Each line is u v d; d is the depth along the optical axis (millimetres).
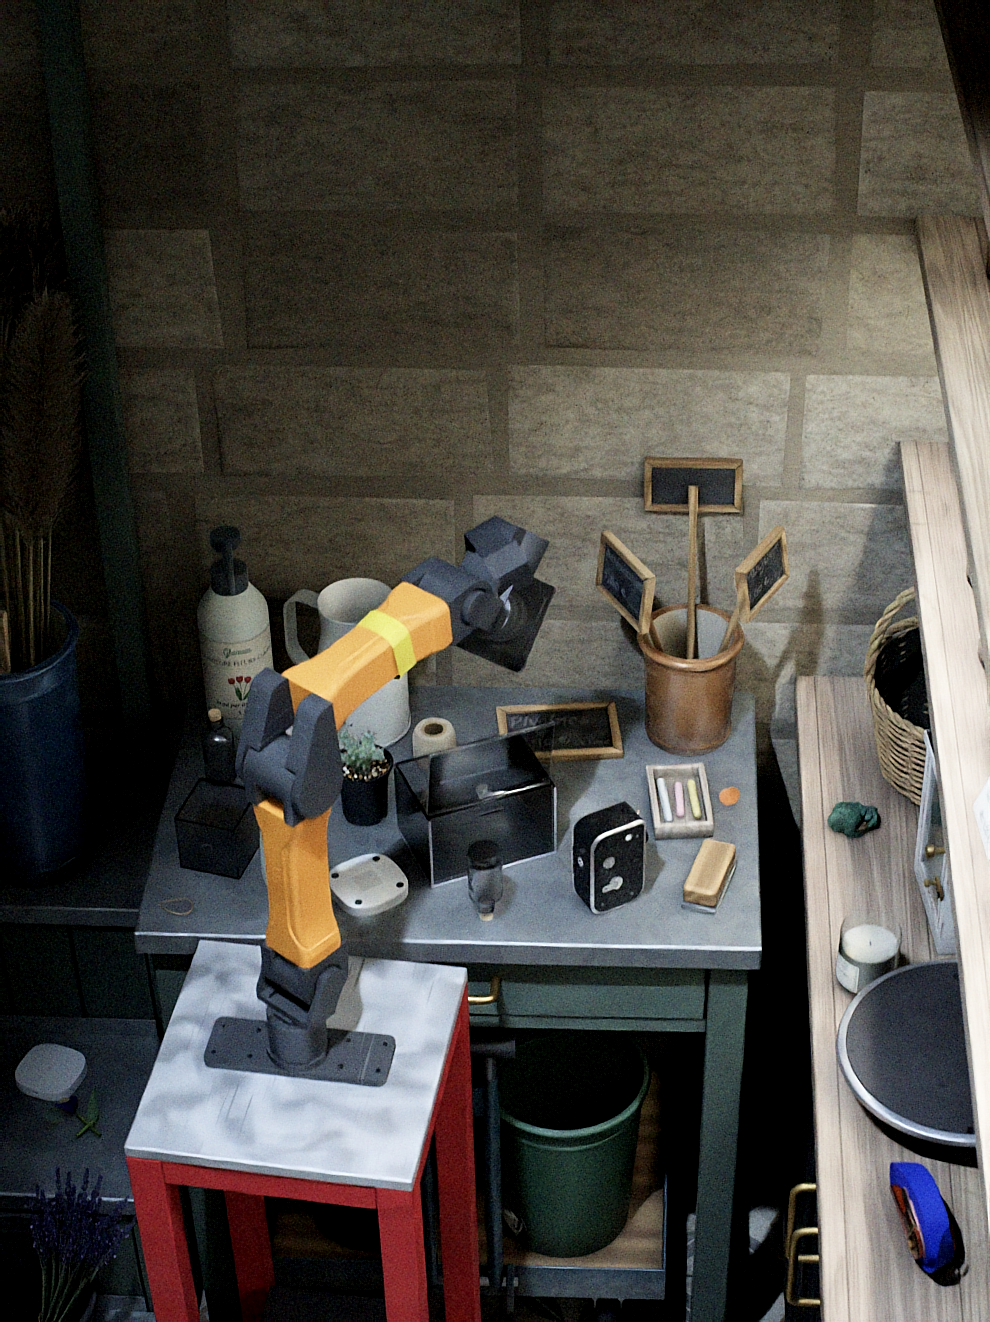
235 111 2833
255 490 3160
